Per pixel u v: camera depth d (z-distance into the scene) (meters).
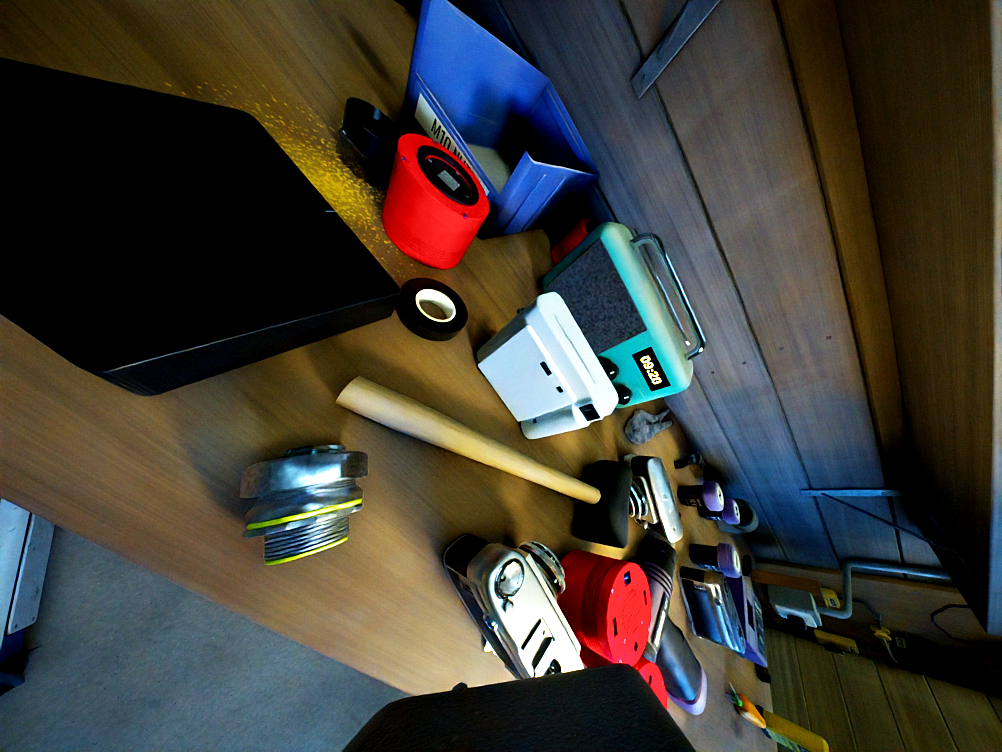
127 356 0.096
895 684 0.923
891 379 0.421
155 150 0.116
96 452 0.104
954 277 0.237
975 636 0.660
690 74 0.319
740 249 0.406
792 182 0.337
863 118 0.273
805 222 0.355
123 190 0.106
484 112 0.321
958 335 0.258
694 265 0.449
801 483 0.630
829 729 0.929
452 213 0.202
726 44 0.293
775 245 0.384
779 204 0.356
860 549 0.676
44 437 0.097
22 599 0.365
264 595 0.126
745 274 0.423
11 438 0.093
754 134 0.327
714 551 0.478
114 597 0.458
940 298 0.263
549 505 0.279
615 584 0.211
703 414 0.635
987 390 0.247
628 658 0.198
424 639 0.167
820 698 0.995
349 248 0.168
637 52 0.328
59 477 0.097
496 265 0.326
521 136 0.401
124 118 0.111
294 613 0.131
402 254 0.235
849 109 0.284
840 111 0.288
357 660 0.143
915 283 0.292
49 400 0.100
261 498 0.117
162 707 0.461
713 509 0.489
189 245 0.116
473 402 0.247
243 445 0.135
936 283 0.261
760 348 0.485
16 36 0.116
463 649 0.182
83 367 0.089
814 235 0.359
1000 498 0.292
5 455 0.091
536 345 0.201
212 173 0.128
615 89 0.357
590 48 0.343
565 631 0.163
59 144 0.097
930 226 0.242
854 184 0.315
